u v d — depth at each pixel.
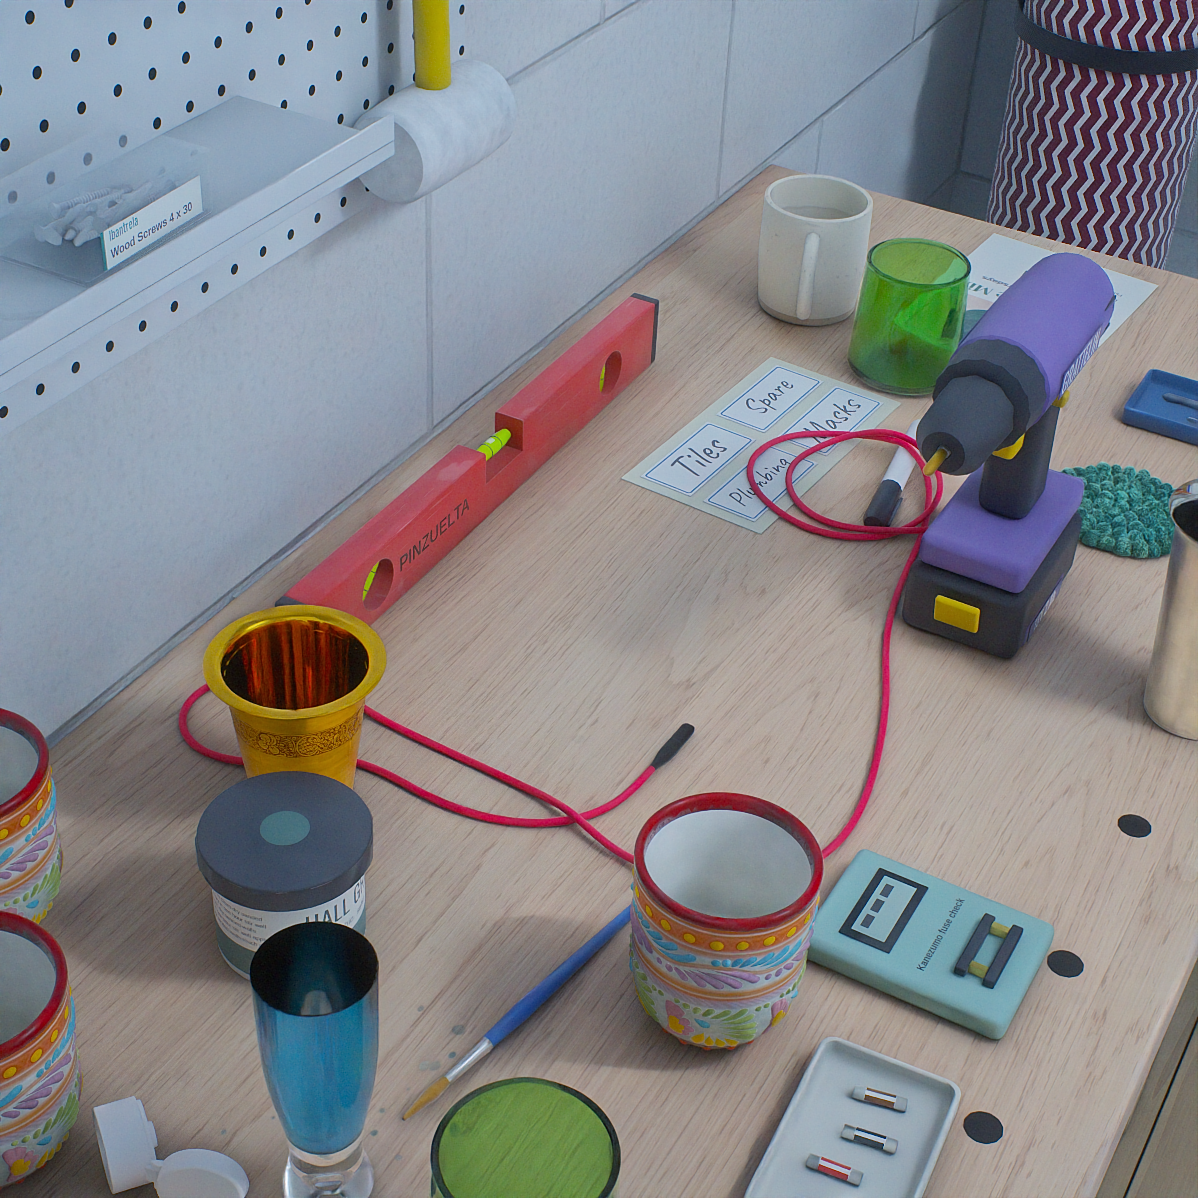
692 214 1.655
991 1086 0.933
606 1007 0.961
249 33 1.006
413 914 1.004
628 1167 0.886
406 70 1.147
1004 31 2.191
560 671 1.168
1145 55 1.837
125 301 0.834
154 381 1.072
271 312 1.150
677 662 1.181
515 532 1.282
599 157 1.463
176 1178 0.835
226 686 0.995
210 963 0.971
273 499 1.220
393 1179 0.875
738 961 0.878
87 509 1.057
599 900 1.019
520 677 1.162
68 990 0.826
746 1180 0.883
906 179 2.148
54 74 0.890
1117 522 1.308
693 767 1.105
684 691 1.159
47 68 0.885
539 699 1.147
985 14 2.192
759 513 1.310
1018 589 1.165
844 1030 0.956
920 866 1.050
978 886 1.040
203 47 0.977
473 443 1.366
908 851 1.059
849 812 1.082
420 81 1.112
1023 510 1.188
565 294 1.490
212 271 1.045
